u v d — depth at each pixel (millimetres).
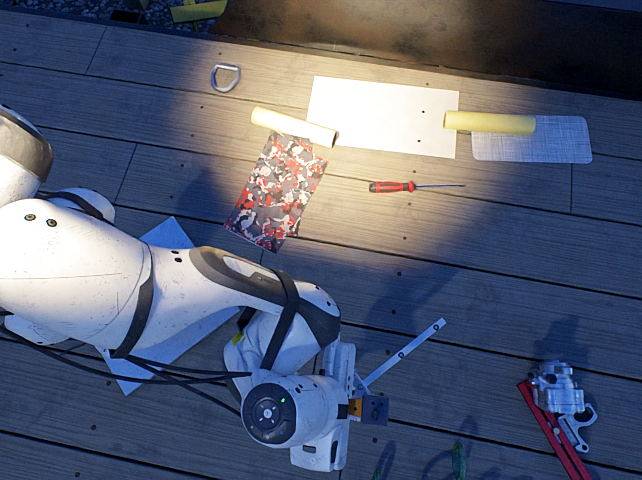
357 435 922
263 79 1223
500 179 1107
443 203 1089
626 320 987
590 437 911
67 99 1215
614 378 948
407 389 950
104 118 1192
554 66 1186
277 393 506
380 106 1185
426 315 1001
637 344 970
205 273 446
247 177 1124
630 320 987
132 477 906
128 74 1238
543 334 981
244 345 576
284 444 506
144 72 1239
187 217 1103
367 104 1188
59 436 935
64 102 1212
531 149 1131
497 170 1115
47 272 342
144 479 904
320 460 612
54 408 954
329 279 1033
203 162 1141
